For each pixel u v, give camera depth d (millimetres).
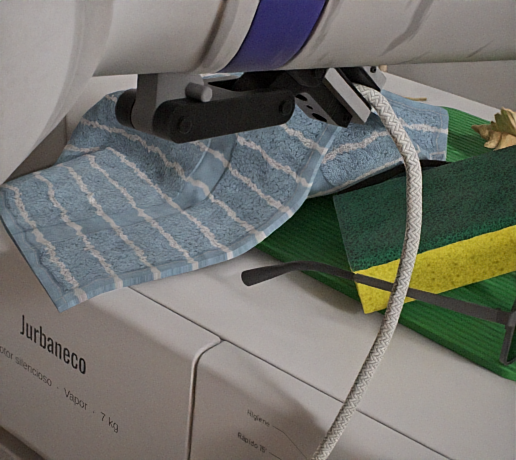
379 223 540
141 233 593
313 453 469
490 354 504
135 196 634
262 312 538
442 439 454
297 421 471
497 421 466
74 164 666
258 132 599
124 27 123
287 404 476
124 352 540
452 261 520
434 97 810
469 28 144
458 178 556
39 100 116
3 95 112
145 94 340
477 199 532
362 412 471
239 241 584
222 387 498
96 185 642
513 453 447
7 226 596
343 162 608
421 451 447
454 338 515
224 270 572
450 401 478
